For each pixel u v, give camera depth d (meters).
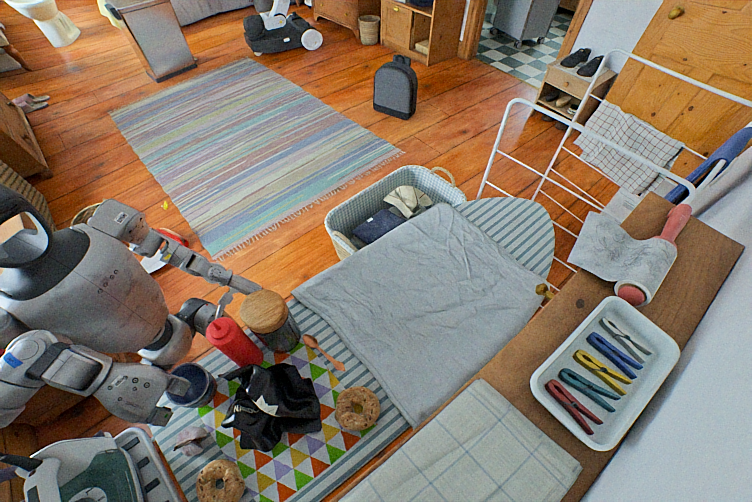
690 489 0.227
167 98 2.790
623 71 2.096
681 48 1.823
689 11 1.715
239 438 0.619
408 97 2.394
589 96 2.208
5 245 0.472
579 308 0.438
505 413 0.353
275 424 0.625
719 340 0.353
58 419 1.355
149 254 0.792
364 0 3.124
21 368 0.379
